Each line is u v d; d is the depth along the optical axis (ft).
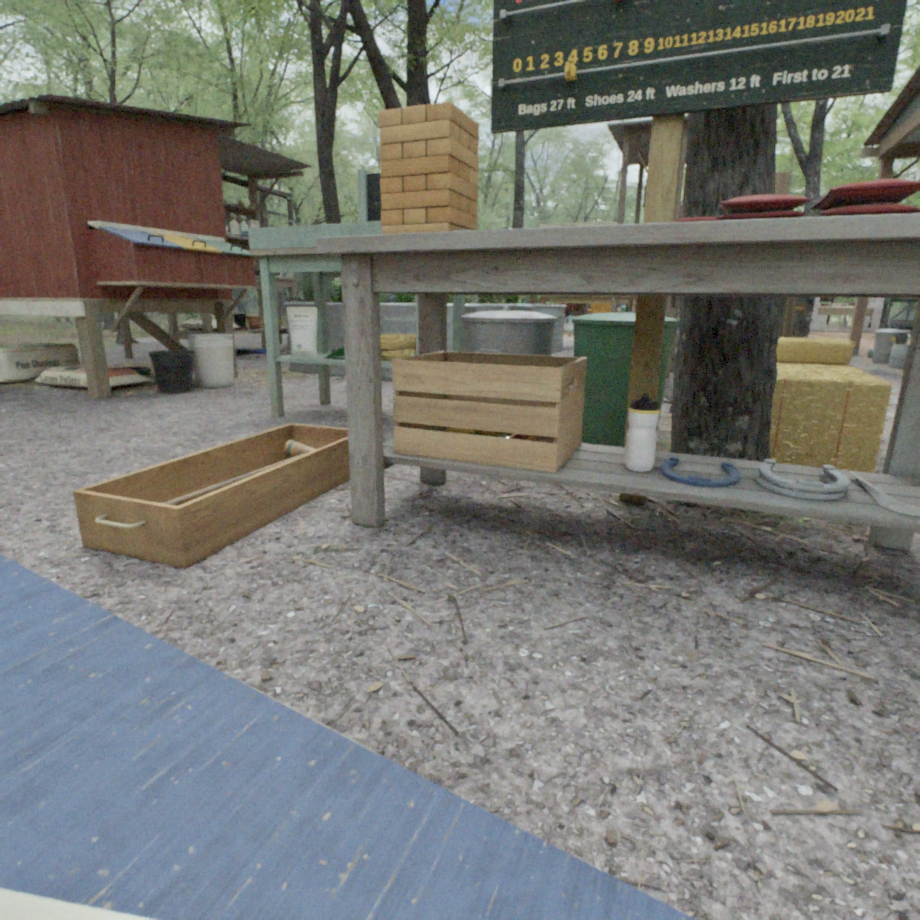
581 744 2.625
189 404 11.170
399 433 5.066
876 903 1.923
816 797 2.346
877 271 3.285
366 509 5.108
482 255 4.177
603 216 80.330
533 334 8.311
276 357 9.750
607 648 3.365
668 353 7.907
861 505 3.905
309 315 9.630
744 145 5.016
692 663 3.229
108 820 1.465
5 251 11.649
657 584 4.144
